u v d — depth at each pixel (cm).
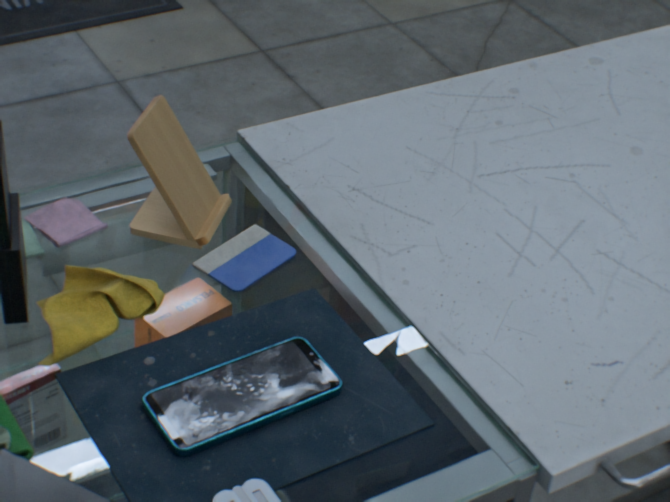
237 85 330.1
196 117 315.5
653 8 387.0
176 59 339.3
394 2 377.7
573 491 221.2
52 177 289.4
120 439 96.7
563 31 369.7
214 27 356.1
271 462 95.8
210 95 324.9
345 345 107.4
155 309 108.1
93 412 98.8
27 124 307.2
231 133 310.5
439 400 105.8
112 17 355.7
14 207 106.9
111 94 321.8
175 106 319.1
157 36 349.3
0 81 323.2
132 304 107.0
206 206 119.9
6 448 90.4
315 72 338.8
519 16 375.9
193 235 116.6
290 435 98.3
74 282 109.4
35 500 86.1
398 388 103.5
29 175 289.4
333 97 328.5
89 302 106.0
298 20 363.4
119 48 342.1
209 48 345.7
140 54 340.2
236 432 97.2
